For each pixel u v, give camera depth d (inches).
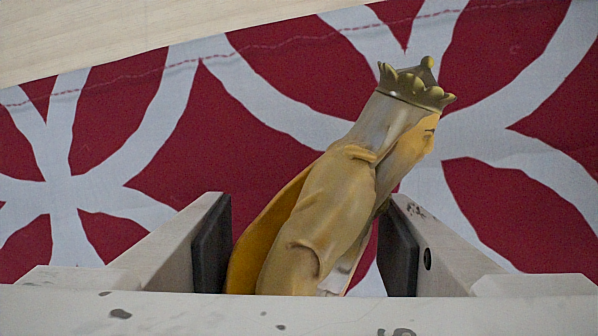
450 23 5.24
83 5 6.21
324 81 5.64
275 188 5.92
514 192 5.35
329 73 5.62
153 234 2.97
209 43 5.88
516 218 5.38
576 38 4.97
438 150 5.46
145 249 2.68
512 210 5.38
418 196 5.58
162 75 6.07
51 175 6.65
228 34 5.81
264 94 5.82
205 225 3.42
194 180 6.17
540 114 5.17
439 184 5.50
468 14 5.19
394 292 3.43
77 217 6.62
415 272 3.03
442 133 5.43
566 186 5.21
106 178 6.45
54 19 6.34
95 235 6.61
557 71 5.07
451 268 2.36
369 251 5.81
